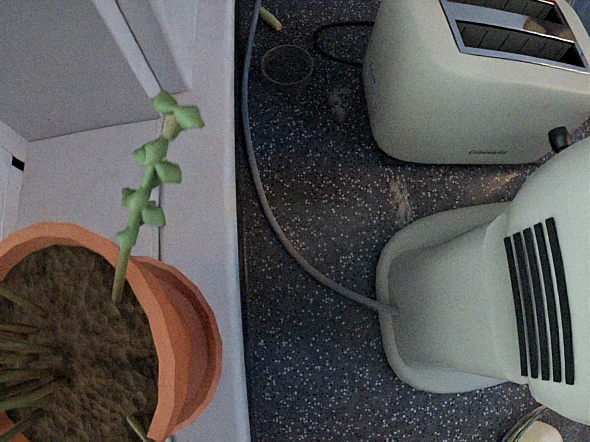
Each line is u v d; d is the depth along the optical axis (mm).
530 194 131
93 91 180
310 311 411
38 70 152
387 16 328
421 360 324
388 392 389
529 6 309
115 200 206
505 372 181
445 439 372
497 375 191
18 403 81
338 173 447
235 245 208
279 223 434
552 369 114
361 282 418
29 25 121
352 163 449
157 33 165
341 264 422
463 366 236
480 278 200
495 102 294
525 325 139
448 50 275
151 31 163
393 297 372
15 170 203
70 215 205
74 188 209
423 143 380
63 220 204
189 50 212
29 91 166
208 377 177
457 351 237
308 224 433
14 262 120
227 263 198
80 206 206
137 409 110
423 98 311
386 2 326
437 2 289
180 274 185
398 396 387
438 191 441
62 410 109
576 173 102
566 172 107
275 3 512
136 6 144
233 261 200
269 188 443
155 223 83
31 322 117
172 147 213
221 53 228
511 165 448
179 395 109
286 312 411
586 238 97
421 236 394
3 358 92
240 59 486
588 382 92
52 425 108
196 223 203
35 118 193
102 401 111
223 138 214
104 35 140
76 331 116
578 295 101
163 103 64
